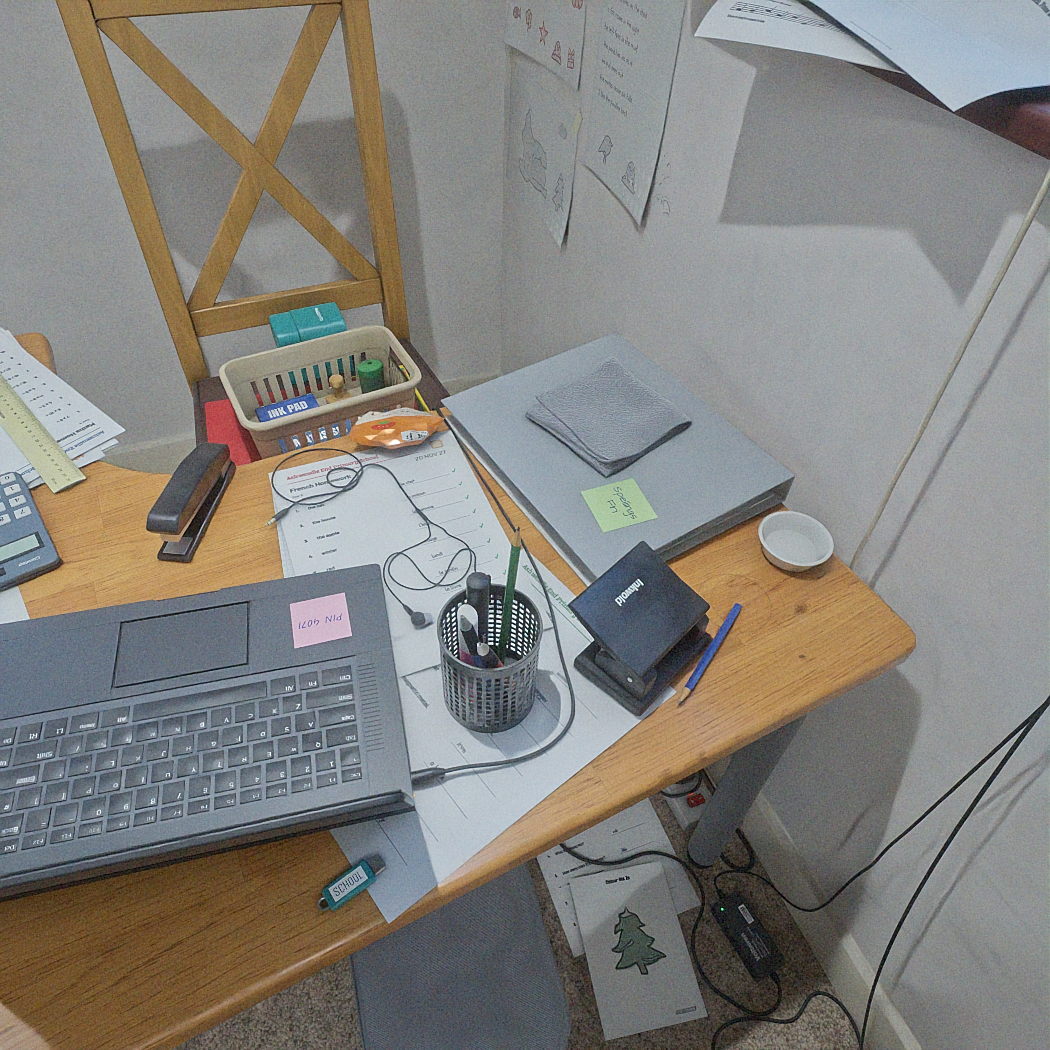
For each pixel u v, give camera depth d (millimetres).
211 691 633
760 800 1157
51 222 1302
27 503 770
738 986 1073
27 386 905
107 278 1399
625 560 668
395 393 1068
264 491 817
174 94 1024
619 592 650
